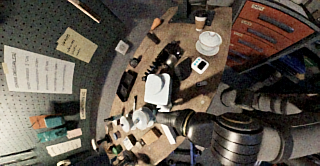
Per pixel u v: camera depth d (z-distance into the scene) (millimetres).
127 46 380
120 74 453
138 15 308
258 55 259
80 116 232
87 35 156
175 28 342
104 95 390
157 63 285
